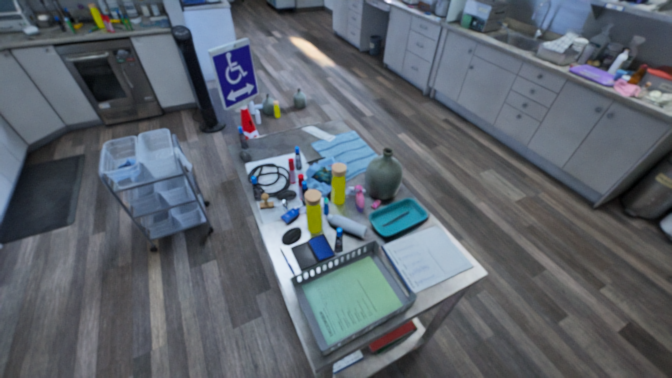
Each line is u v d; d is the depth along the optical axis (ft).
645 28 7.681
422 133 10.936
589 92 7.658
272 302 6.124
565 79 8.058
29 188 8.168
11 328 5.588
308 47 17.075
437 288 3.303
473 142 10.624
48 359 5.239
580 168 8.413
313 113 11.710
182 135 10.319
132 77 9.895
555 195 8.760
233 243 7.144
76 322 5.706
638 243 7.568
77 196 8.061
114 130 10.396
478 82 10.543
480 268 3.507
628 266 7.057
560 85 8.214
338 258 3.339
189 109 11.605
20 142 8.761
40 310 5.846
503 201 8.502
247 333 5.668
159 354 5.356
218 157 9.507
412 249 3.642
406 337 5.084
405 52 13.328
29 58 8.462
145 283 6.329
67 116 9.791
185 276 6.478
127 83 9.941
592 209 8.392
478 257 7.095
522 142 9.749
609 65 8.284
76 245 6.952
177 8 8.529
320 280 3.304
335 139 5.313
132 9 10.032
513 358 5.510
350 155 4.983
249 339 5.592
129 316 5.821
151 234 6.644
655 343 5.794
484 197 8.595
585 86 7.589
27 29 8.421
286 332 5.706
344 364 4.740
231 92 7.210
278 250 3.592
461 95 11.401
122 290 6.199
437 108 12.353
